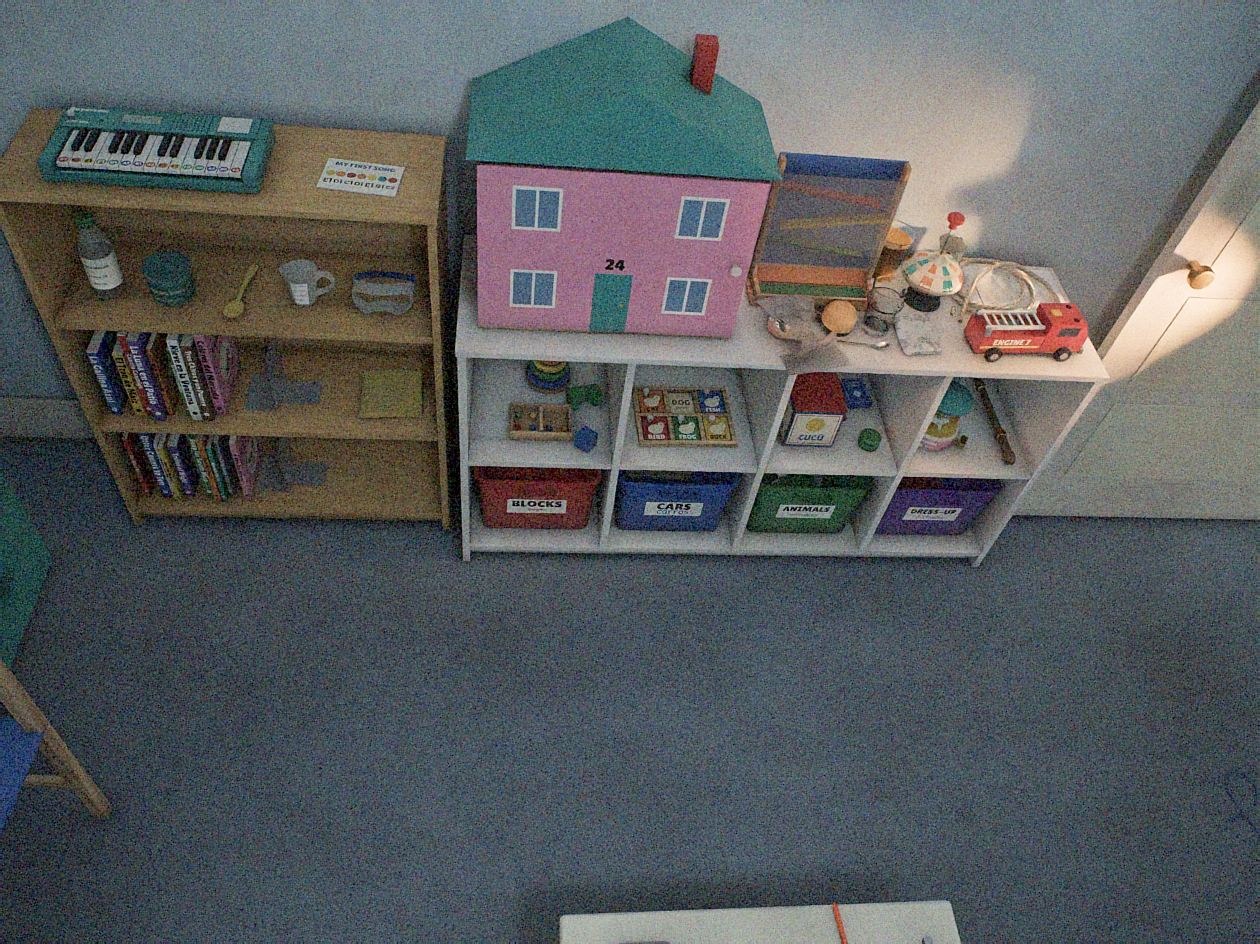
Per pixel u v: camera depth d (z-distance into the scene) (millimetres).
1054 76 2081
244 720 2245
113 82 1950
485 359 2511
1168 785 2423
